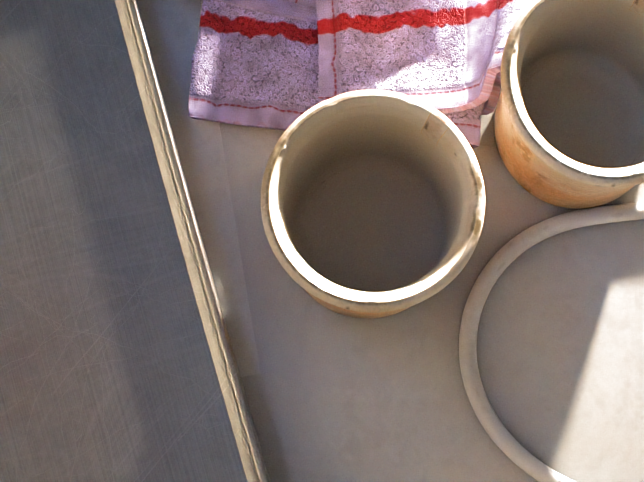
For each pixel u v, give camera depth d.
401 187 0.667
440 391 0.664
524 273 0.671
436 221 0.662
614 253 0.672
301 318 0.668
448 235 0.638
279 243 0.578
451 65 0.662
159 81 0.683
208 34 0.672
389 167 0.666
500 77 0.644
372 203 0.667
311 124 0.587
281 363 0.666
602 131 0.672
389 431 0.661
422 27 0.662
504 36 0.643
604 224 0.674
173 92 0.682
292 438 0.661
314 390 0.664
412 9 0.659
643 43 0.630
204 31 0.672
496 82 0.649
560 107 0.673
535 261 0.672
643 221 0.674
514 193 0.676
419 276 0.660
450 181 0.612
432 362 0.666
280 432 0.661
